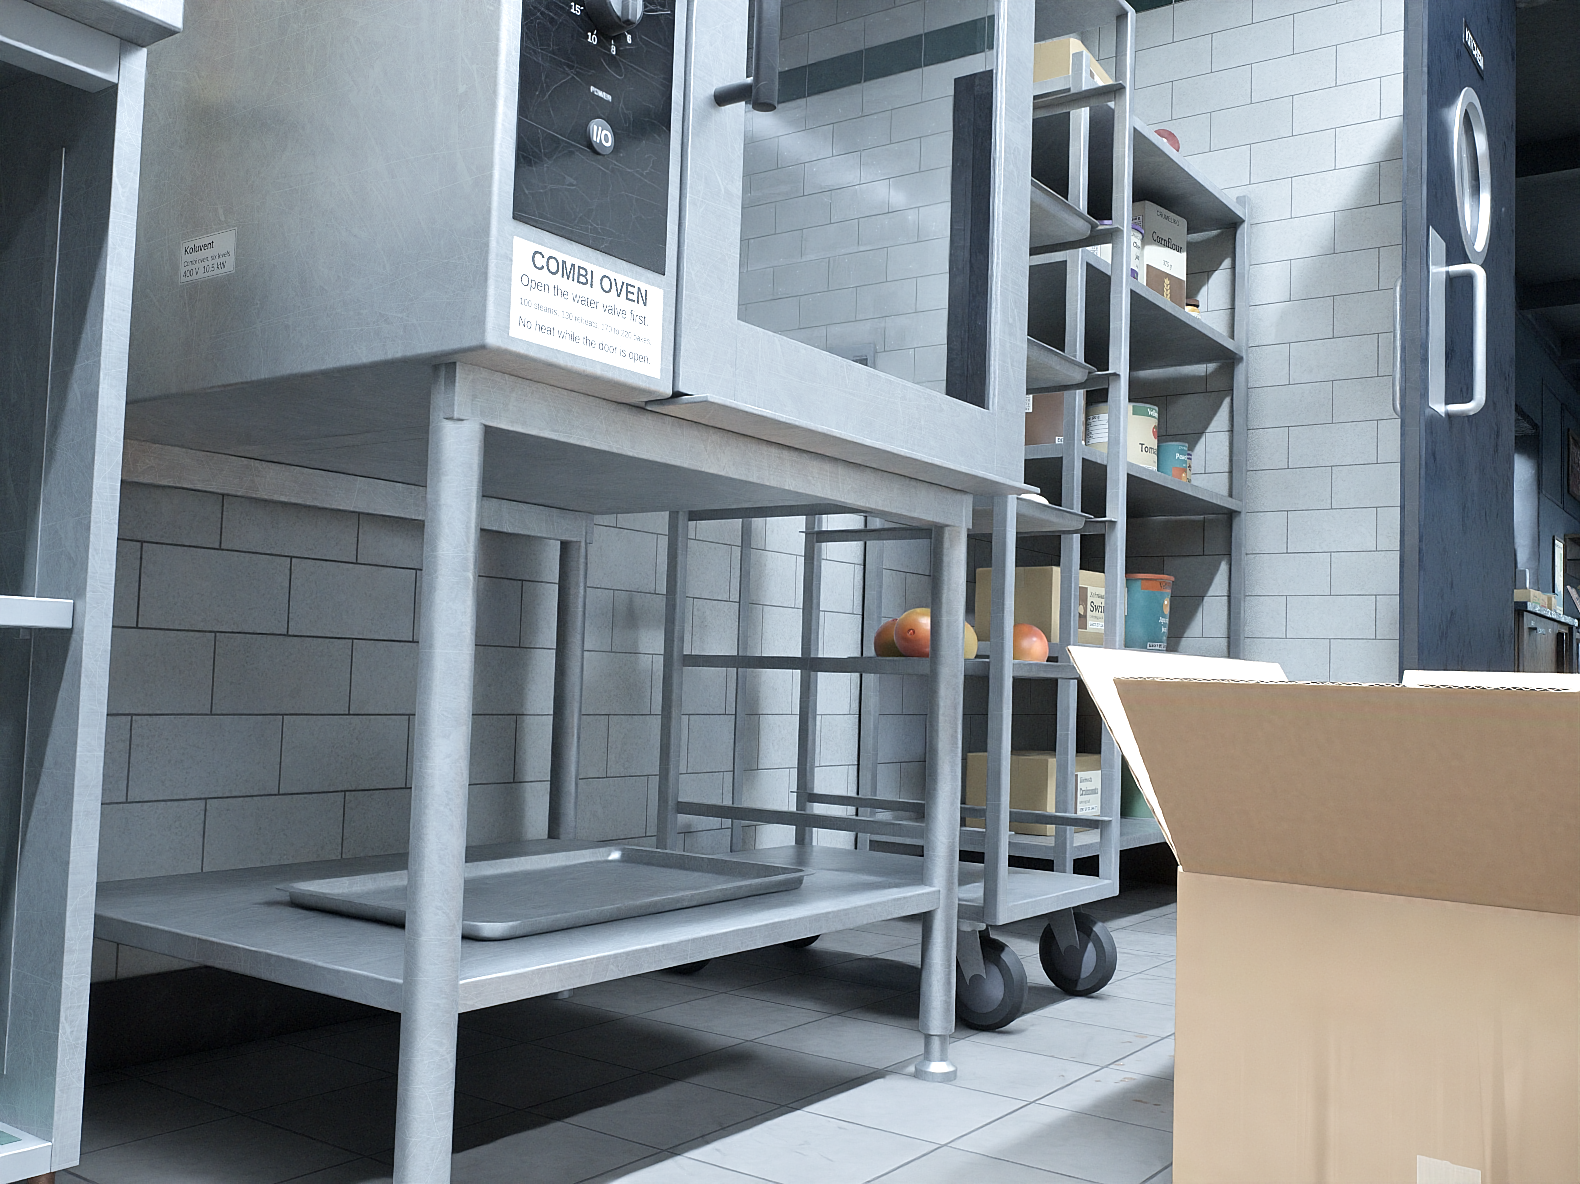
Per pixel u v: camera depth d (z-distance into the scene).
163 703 1.691
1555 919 1.130
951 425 1.608
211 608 1.742
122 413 0.924
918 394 1.550
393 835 1.960
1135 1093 1.676
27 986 0.913
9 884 0.933
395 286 1.121
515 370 1.131
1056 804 2.637
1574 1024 1.117
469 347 1.068
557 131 1.113
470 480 1.112
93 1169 1.315
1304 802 1.186
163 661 1.691
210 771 1.739
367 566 1.929
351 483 1.783
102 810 1.630
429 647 1.099
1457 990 1.170
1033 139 2.989
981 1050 1.851
